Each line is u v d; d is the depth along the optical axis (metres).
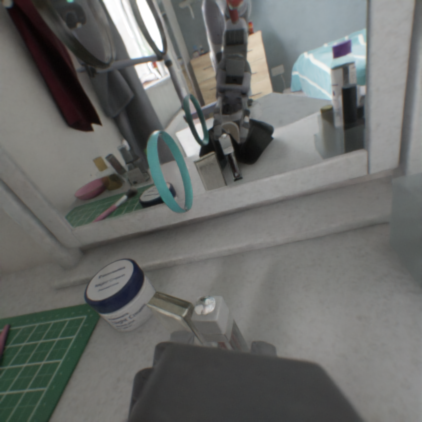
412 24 0.199
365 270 0.228
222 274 0.286
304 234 0.279
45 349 0.281
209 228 0.343
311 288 0.233
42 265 0.453
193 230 0.353
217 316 0.148
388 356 0.171
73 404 0.221
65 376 0.243
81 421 0.207
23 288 0.411
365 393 0.160
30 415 0.224
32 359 0.275
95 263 0.371
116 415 0.201
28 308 0.361
